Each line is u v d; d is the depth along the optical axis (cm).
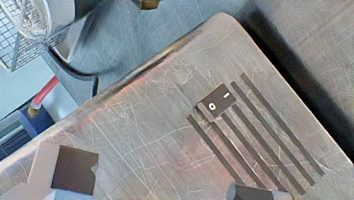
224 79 44.2
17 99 201.6
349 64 42.1
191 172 40.7
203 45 44.8
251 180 41.8
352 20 39.8
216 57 44.7
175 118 41.9
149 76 42.6
